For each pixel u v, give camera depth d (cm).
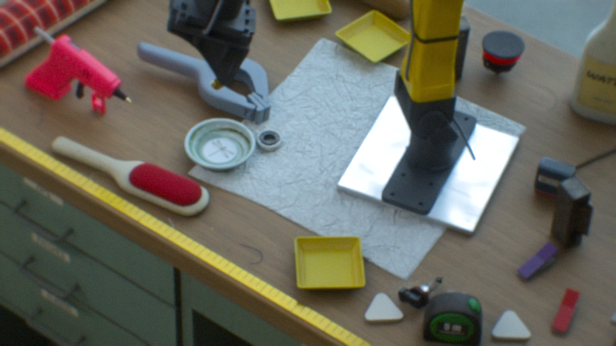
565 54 230.9
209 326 221.7
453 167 211.5
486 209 208.4
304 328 193.8
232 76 187.2
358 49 228.8
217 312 208.7
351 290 197.6
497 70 224.5
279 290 197.1
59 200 216.4
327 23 233.4
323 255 200.7
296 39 230.6
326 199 208.3
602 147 217.6
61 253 225.4
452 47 194.7
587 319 196.0
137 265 214.2
